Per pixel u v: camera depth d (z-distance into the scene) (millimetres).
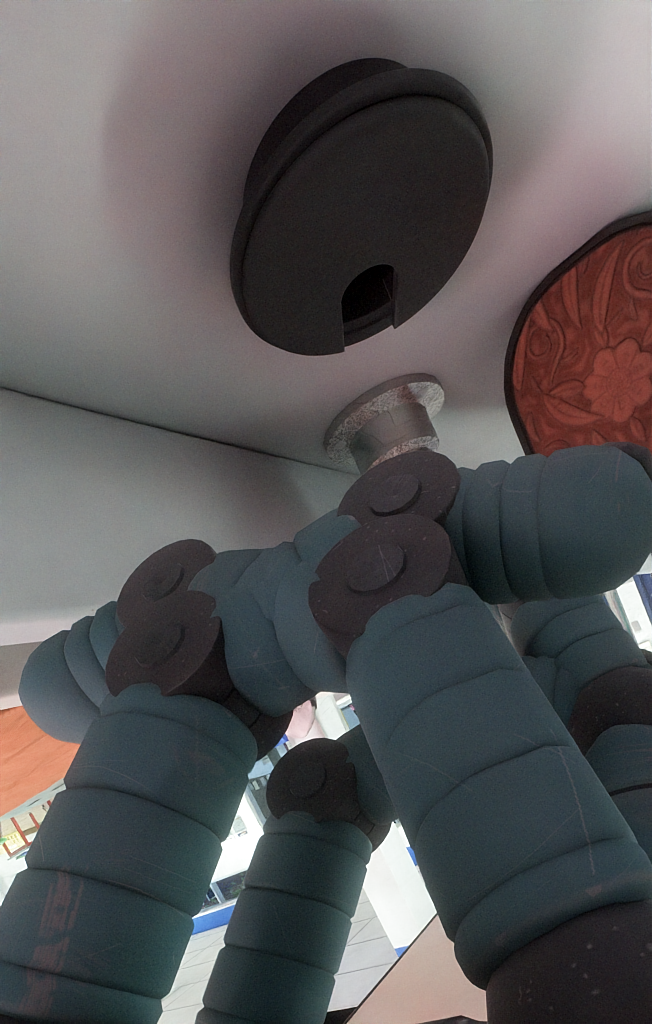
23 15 112
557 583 71
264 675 76
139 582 85
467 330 261
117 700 74
